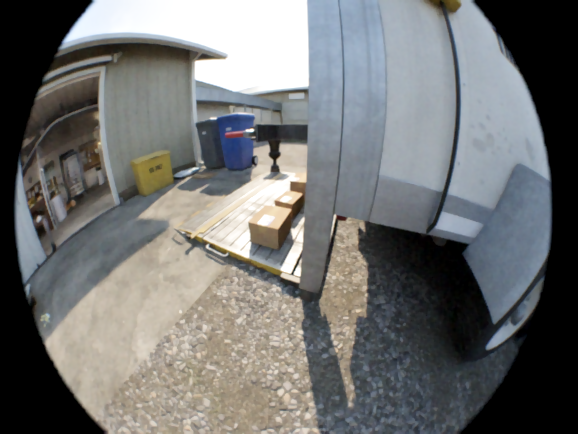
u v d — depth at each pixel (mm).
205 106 5196
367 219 398
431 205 300
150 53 1324
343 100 309
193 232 1059
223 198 1673
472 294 234
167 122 2262
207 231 1075
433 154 258
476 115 144
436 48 134
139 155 1906
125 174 1724
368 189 367
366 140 323
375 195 364
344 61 262
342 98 308
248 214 1290
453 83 153
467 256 252
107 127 1197
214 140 2716
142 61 1280
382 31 184
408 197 325
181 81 2208
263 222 914
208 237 1015
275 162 2616
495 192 166
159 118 2075
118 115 1315
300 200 1312
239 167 2763
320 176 412
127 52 925
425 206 309
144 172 1779
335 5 190
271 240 909
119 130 1423
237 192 1776
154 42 1117
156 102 1903
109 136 1281
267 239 918
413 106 240
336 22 218
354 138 334
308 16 231
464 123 177
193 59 2134
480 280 168
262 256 873
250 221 925
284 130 448
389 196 348
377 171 340
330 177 402
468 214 242
